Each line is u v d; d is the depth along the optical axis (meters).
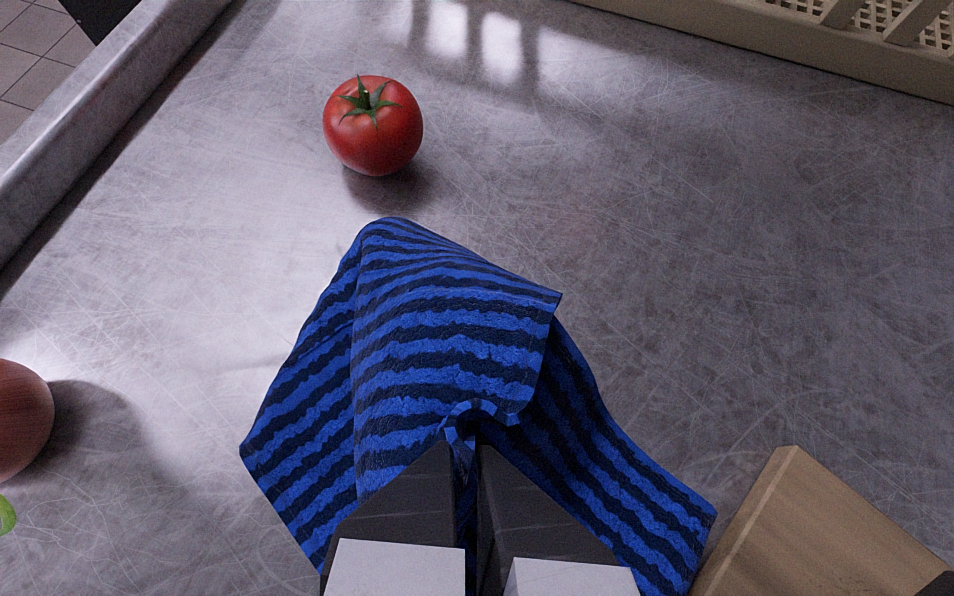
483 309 0.166
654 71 0.327
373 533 0.093
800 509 0.204
